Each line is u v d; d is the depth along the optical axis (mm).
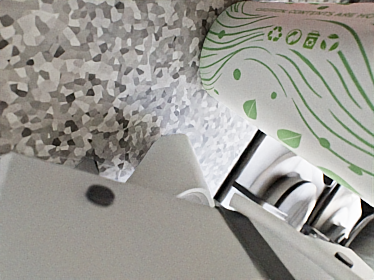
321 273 97
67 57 123
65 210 62
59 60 121
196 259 69
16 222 54
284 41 127
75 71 127
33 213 57
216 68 155
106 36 129
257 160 299
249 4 157
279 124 131
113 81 139
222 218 94
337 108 107
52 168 72
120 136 153
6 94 115
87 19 121
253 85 136
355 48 107
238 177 276
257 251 86
